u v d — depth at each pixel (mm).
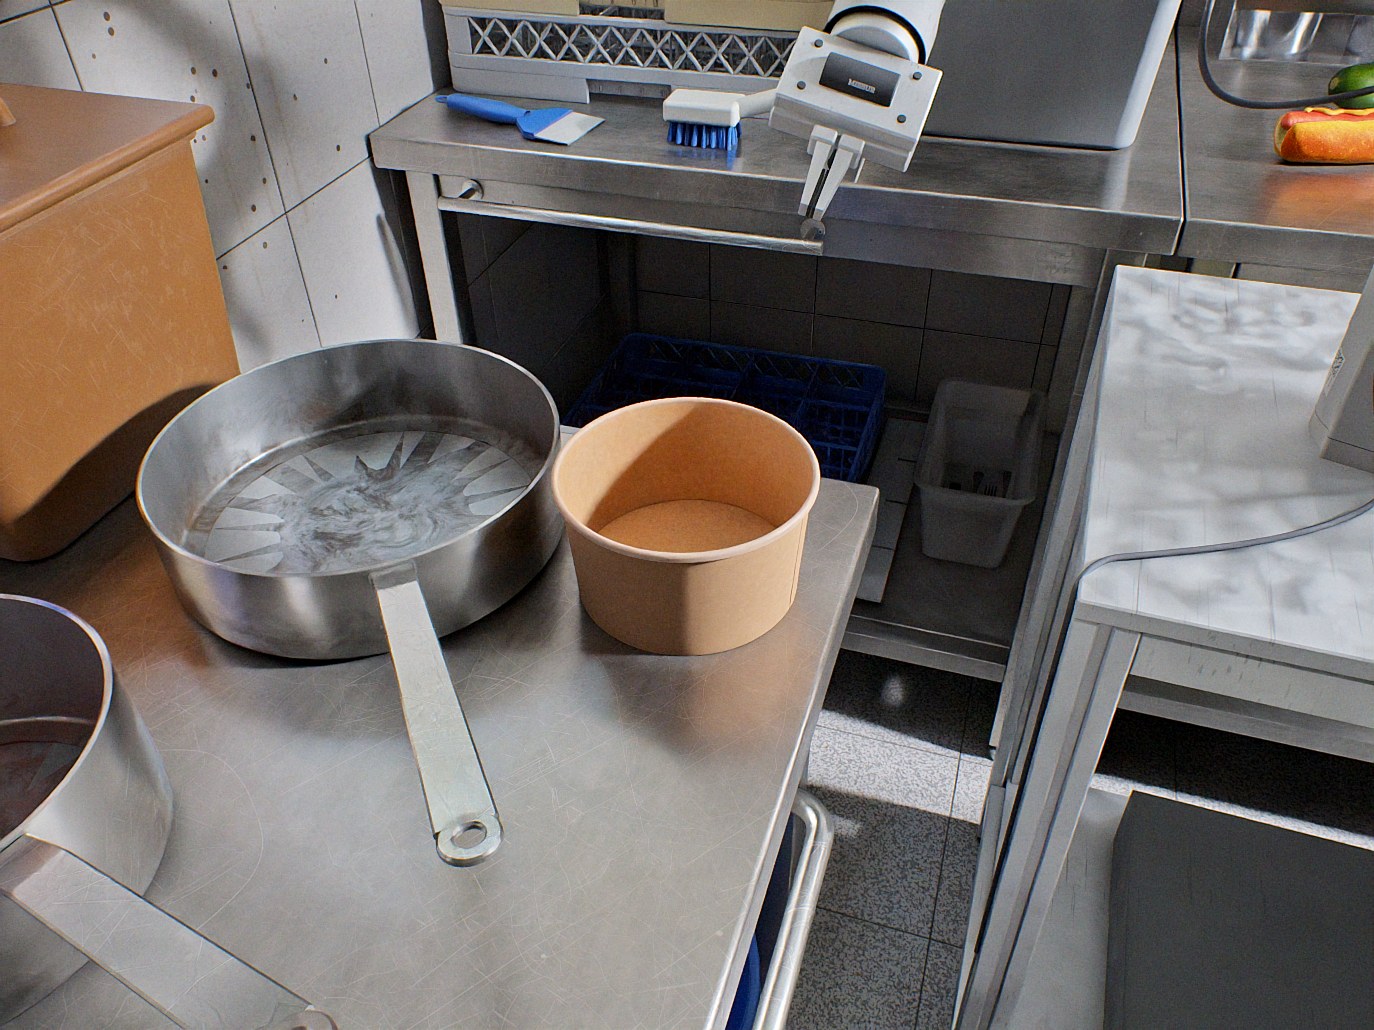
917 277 1910
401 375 766
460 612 608
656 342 2168
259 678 600
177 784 545
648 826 519
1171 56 1430
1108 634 673
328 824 525
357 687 593
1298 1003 1076
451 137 1258
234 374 803
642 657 606
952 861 1491
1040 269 1153
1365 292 721
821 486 725
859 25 728
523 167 1232
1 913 420
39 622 523
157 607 647
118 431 706
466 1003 454
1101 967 1214
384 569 564
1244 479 746
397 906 490
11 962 432
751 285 2023
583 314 2017
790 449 639
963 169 1149
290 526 695
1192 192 1087
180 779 548
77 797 438
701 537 673
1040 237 1095
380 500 713
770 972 568
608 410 1868
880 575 1616
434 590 589
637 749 556
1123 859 1241
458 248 1400
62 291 639
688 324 2119
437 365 757
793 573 614
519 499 606
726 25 1229
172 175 700
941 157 1177
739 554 554
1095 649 684
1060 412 1908
